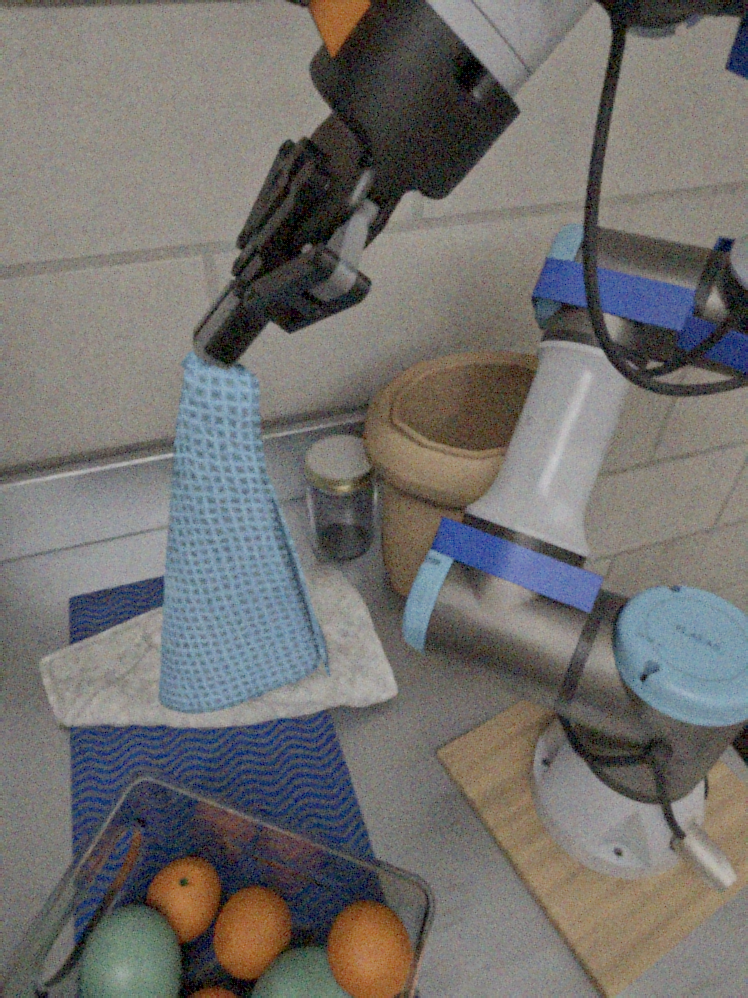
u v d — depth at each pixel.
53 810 0.539
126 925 0.410
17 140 0.510
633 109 0.651
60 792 0.550
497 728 0.583
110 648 0.645
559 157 0.658
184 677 0.459
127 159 0.541
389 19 0.236
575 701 0.425
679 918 0.479
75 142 0.523
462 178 0.281
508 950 0.474
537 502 0.448
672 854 0.482
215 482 0.371
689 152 0.701
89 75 0.498
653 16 0.316
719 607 0.423
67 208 0.550
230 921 0.436
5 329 0.596
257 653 0.451
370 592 0.707
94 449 0.702
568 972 0.465
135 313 0.624
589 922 0.476
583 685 0.419
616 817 0.469
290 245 0.290
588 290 0.327
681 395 0.369
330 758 0.573
